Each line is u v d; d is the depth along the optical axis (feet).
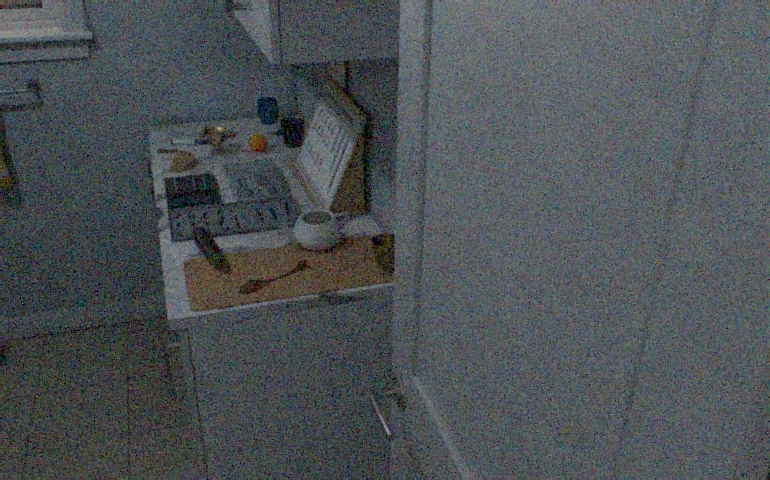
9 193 9.268
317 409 6.180
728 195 1.573
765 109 1.446
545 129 2.410
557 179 2.371
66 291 10.093
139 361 9.692
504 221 2.815
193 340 5.503
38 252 9.726
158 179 7.730
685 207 1.715
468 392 3.445
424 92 3.499
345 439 6.432
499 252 2.897
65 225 9.674
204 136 8.194
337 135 7.011
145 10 8.796
